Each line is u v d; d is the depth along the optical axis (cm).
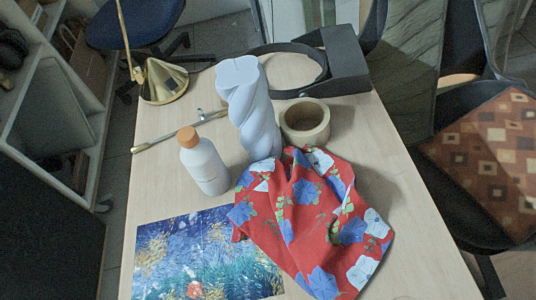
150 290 52.1
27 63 126.9
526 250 116.4
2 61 120.3
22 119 148.0
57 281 111.8
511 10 87.1
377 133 62.8
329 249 47.1
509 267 114.2
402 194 54.9
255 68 48.4
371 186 56.6
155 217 59.8
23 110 146.6
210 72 81.1
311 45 79.3
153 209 60.9
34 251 105.5
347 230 50.4
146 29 155.3
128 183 161.9
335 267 47.9
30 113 147.3
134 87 204.6
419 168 88.4
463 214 79.4
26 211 106.2
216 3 225.5
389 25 77.9
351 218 49.1
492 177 80.0
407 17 77.5
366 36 90.1
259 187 57.5
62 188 124.2
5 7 122.3
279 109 70.3
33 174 112.9
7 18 125.4
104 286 133.3
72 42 174.9
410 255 49.1
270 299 48.7
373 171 58.2
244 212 55.7
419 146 91.4
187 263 53.8
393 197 54.8
